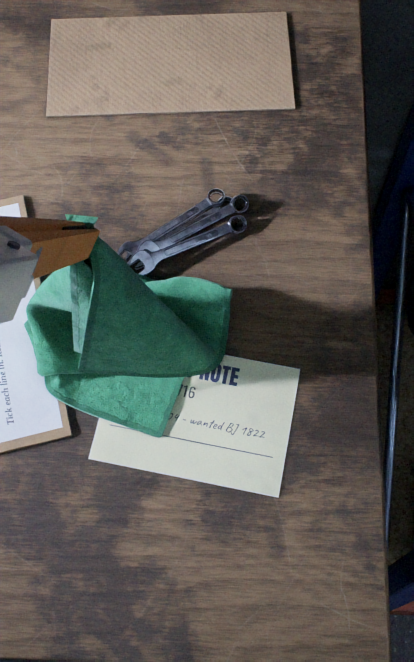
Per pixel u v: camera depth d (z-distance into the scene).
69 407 0.653
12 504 0.623
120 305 0.556
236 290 0.691
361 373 0.660
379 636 0.582
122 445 0.639
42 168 0.741
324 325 0.677
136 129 0.757
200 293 0.665
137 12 0.812
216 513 0.618
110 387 0.655
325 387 0.656
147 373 0.633
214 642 0.583
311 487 0.625
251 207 0.722
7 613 0.592
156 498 0.623
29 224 0.447
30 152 0.748
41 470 0.633
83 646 0.583
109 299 0.547
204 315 0.672
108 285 0.537
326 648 0.580
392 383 1.212
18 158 0.746
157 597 0.595
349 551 0.606
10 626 0.589
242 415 0.647
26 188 0.733
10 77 0.782
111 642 0.584
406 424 1.430
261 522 0.615
